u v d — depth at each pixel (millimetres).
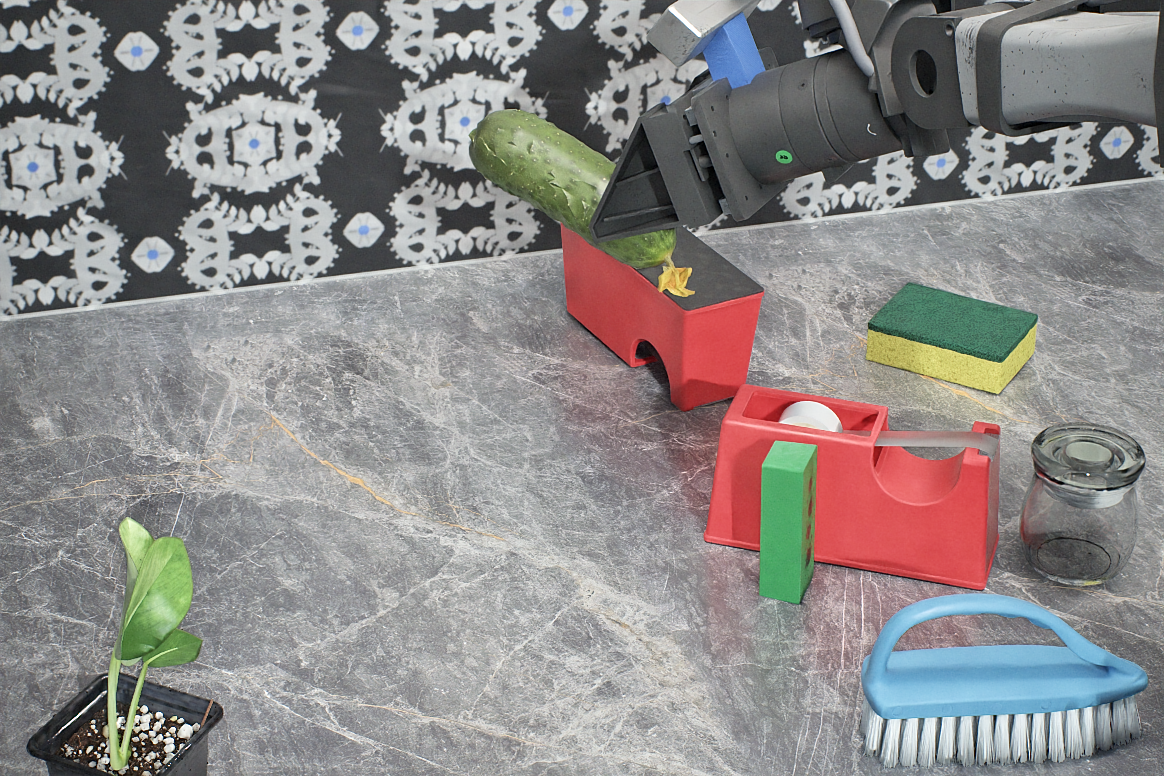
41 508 1481
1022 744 1269
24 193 1658
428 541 1456
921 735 1285
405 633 1370
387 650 1355
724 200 1308
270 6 1648
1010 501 1507
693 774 1262
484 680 1332
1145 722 1308
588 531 1468
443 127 1731
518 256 1800
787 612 1395
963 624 1387
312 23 1663
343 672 1336
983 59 1148
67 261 1692
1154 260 1816
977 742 1269
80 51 1622
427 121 1725
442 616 1386
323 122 1701
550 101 1747
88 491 1500
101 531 1459
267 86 1675
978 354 1617
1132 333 1710
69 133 1647
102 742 1177
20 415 1582
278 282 1750
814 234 1846
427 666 1342
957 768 1270
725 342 1583
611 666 1345
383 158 1728
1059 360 1673
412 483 1514
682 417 1594
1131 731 1292
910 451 1559
